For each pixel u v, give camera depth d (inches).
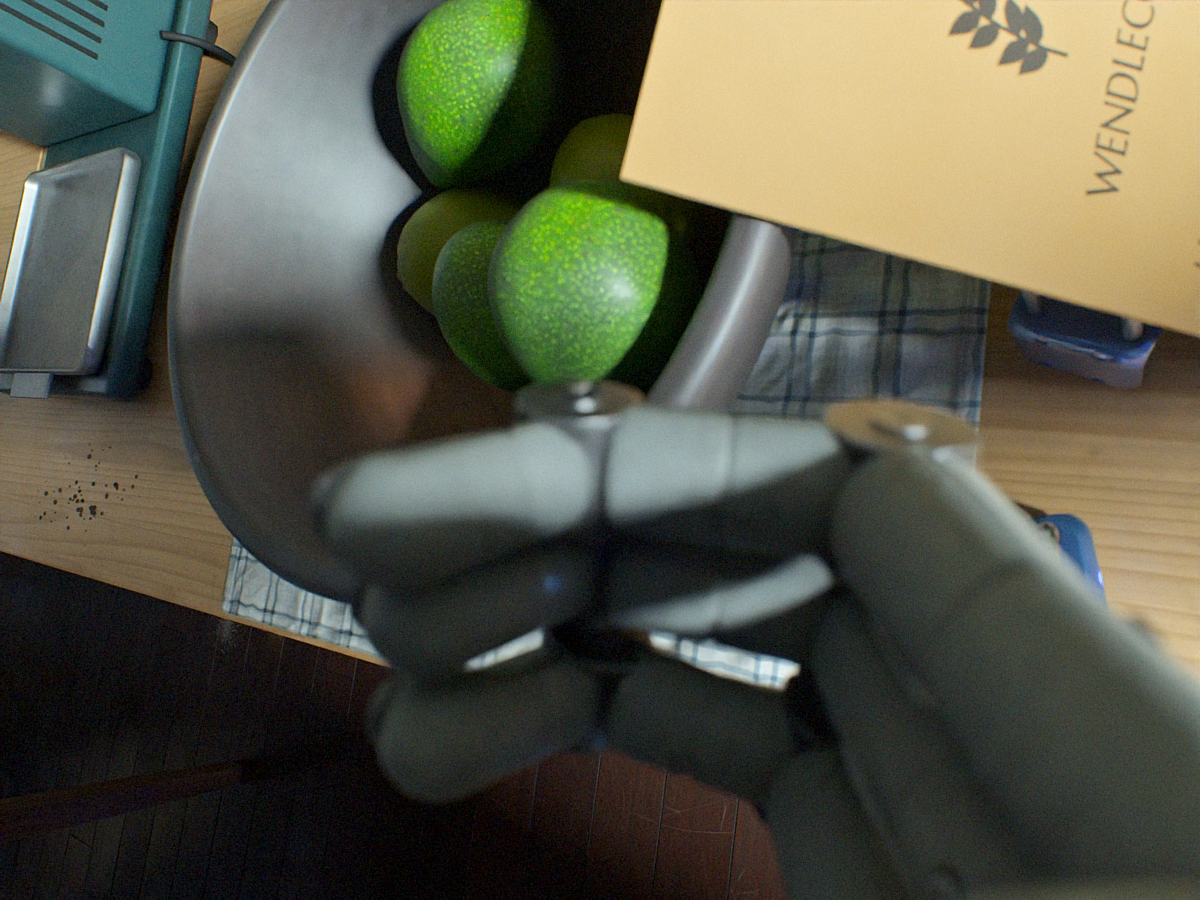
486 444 2.99
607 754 53.36
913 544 2.45
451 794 3.31
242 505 11.55
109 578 23.22
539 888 54.54
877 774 2.79
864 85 7.69
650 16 12.05
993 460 11.26
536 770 56.13
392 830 62.27
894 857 3.02
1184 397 10.20
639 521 3.25
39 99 23.09
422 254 13.50
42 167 30.27
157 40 23.00
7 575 103.23
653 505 3.18
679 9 7.56
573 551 3.58
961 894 2.26
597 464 3.24
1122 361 9.29
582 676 3.71
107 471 24.23
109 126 24.36
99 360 22.48
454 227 13.25
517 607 3.35
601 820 52.85
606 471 3.20
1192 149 7.98
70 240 24.72
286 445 13.12
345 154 14.63
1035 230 7.77
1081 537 9.16
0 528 27.44
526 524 3.04
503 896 55.96
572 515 3.23
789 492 3.04
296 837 67.78
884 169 7.66
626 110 13.76
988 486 2.76
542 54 11.64
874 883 2.94
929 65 7.77
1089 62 7.93
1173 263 7.89
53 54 20.86
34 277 25.69
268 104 13.70
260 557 10.98
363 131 14.57
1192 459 10.05
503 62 11.40
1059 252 7.78
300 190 14.46
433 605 3.12
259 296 14.12
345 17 13.36
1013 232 7.75
